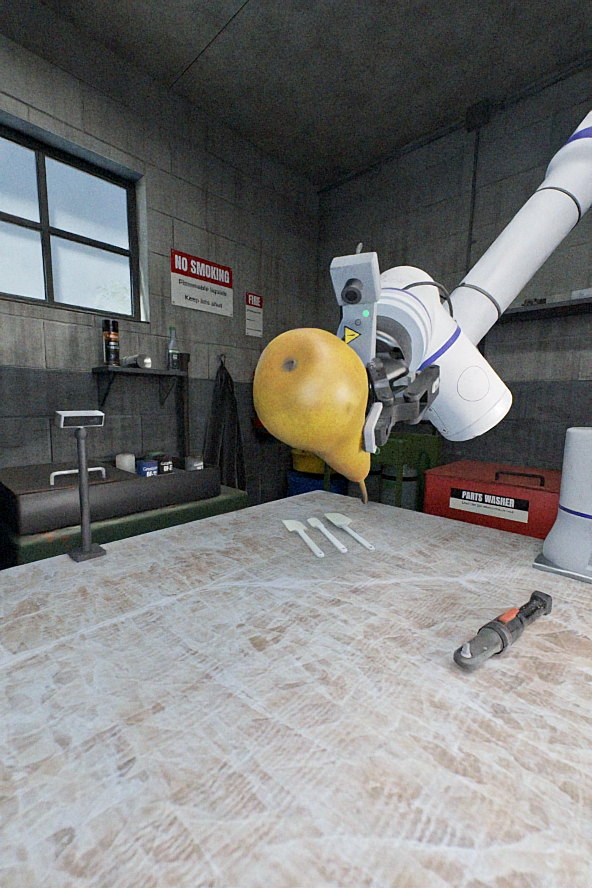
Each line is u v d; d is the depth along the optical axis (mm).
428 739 391
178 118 1933
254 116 2054
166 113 1887
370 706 431
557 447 1856
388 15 1515
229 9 1501
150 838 300
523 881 278
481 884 275
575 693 457
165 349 1995
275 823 311
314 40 1622
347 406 214
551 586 722
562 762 369
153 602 643
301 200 2607
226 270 2217
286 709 425
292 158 2400
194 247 2062
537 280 1861
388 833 306
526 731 403
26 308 1549
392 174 2334
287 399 207
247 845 296
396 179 2318
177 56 1708
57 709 421
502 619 542
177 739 386
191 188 2018
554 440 1863
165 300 1971
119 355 1683
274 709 425
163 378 1994
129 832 304
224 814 318
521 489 1480
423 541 944
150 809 321
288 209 2529
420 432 2334
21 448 1581
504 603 658
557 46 1639
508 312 1746
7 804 324
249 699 438
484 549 899
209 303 2156
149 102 1824
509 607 645
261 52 1681
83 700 434
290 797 332
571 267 1767
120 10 1515
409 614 618
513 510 1505
